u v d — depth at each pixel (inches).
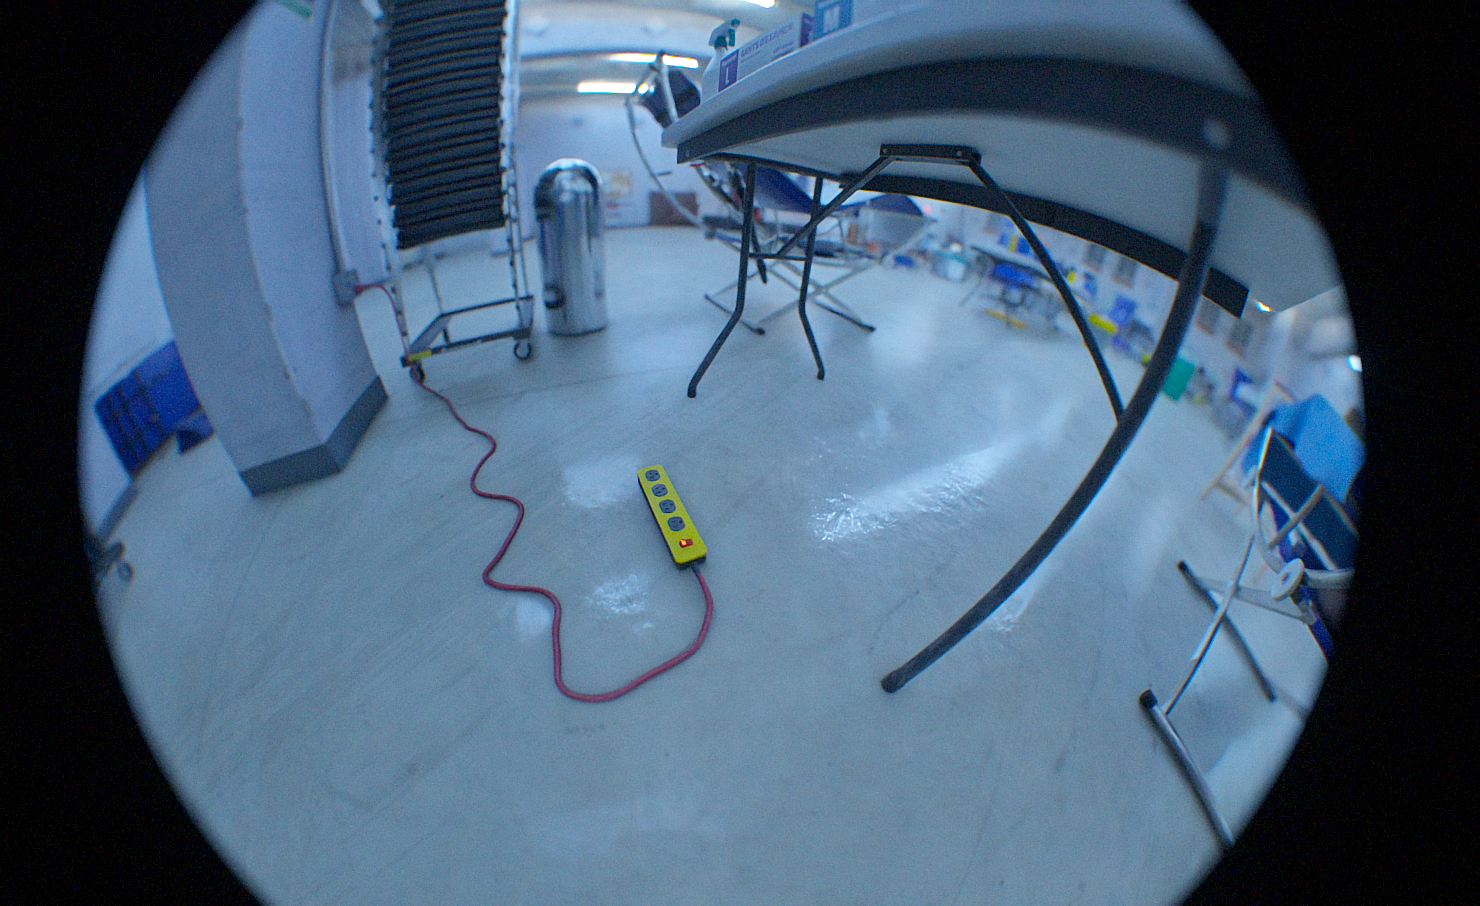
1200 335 193.76
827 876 8.57
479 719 13.16
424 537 21.91
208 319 9.31
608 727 14.40
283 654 10.56
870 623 20.08
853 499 29.24
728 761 13.56
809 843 10.06
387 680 12.97
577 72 192.06
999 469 34.09
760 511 27.61
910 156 16.64
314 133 12.54
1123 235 11.44
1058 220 15.58
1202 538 22.99
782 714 15.64
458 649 16.01
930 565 23.72
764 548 24.75
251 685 7.34
